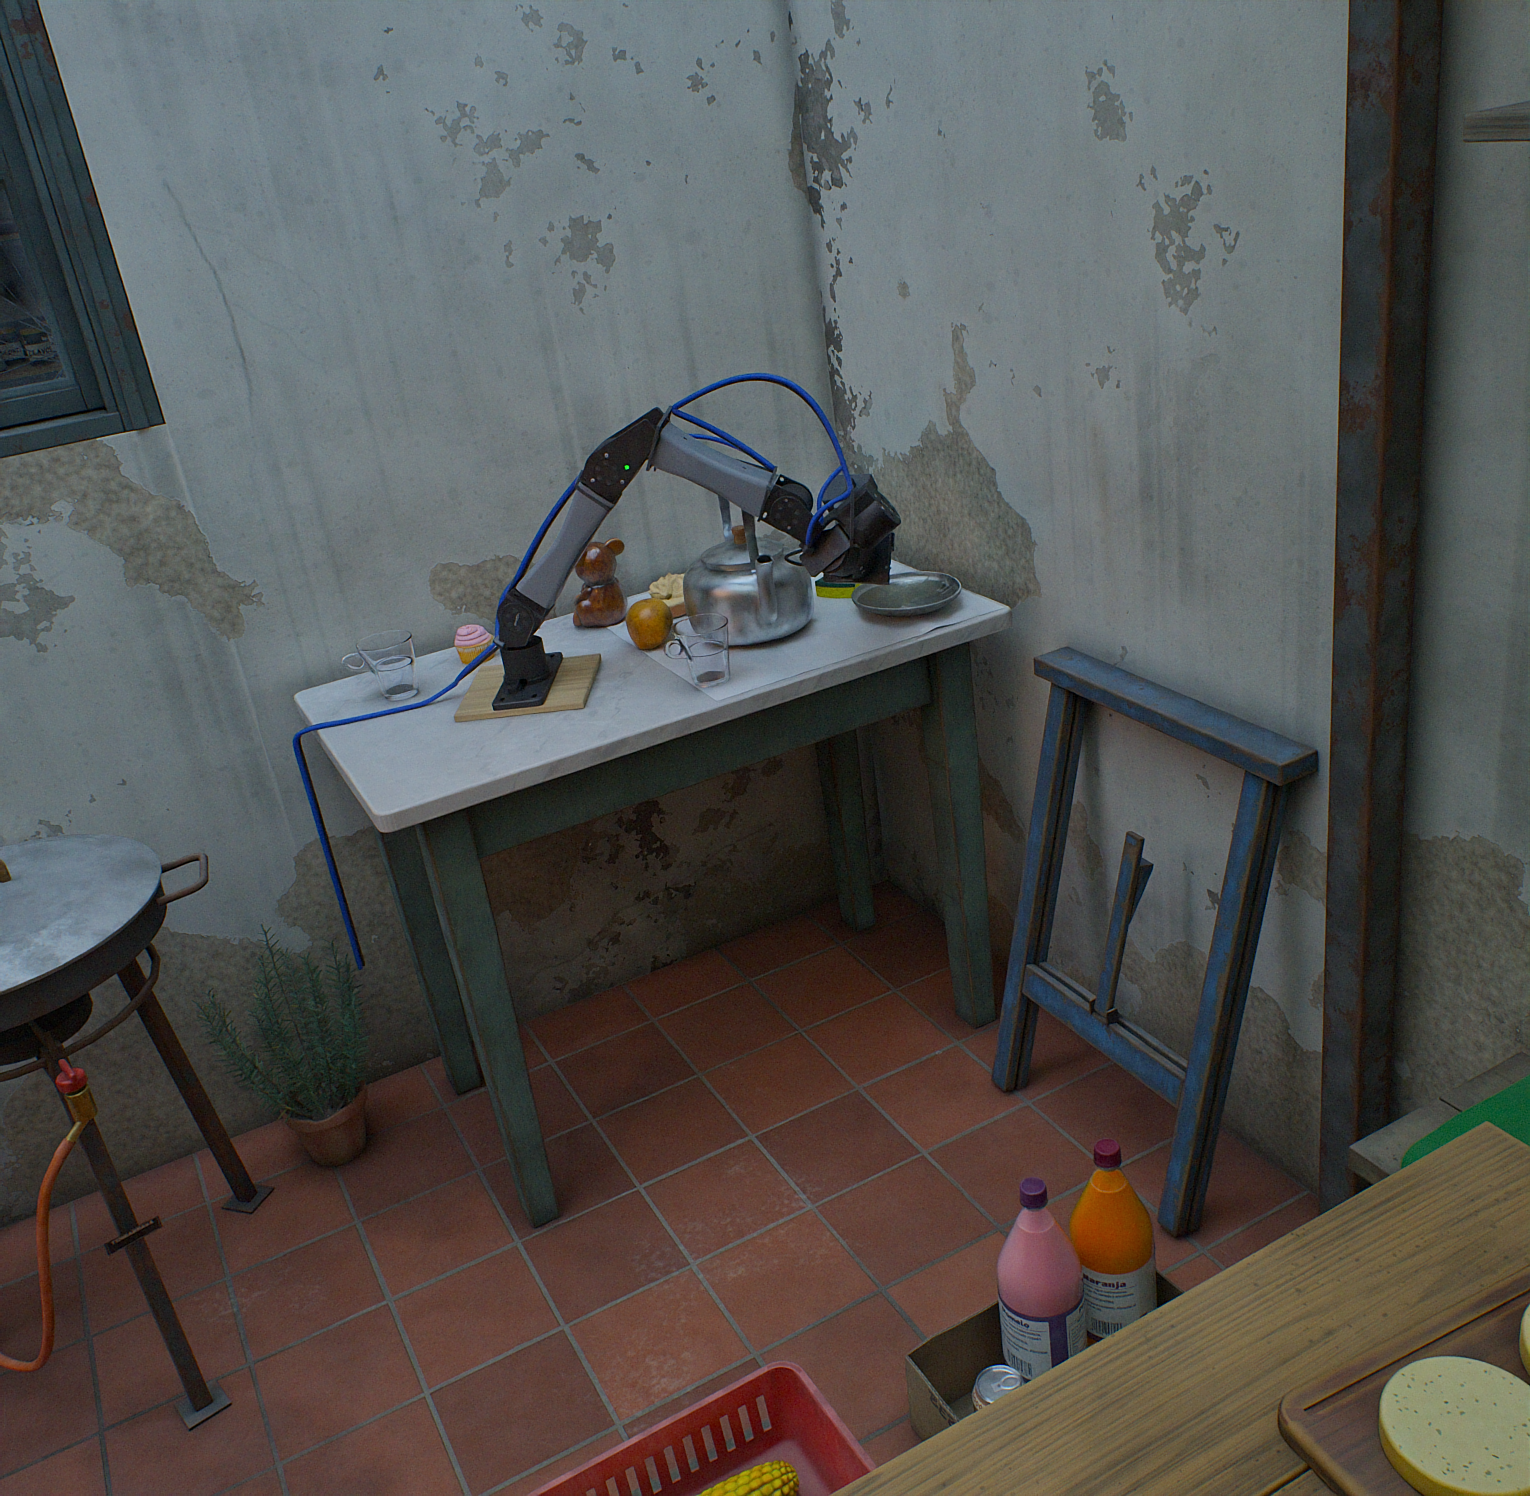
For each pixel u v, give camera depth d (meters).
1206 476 1.885
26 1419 2.067
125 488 2.182
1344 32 1.510
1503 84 1.377
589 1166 2.397
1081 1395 0.983
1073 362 2.049
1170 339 1.867
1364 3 1.387
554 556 2.105
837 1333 2.020
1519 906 1.652
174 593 2.260
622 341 2.466
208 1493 1.915
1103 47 1.815
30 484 2.122
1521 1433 0.874
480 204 2.291
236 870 2.440
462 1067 2.600
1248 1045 2.170
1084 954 2.496
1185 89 1.720
